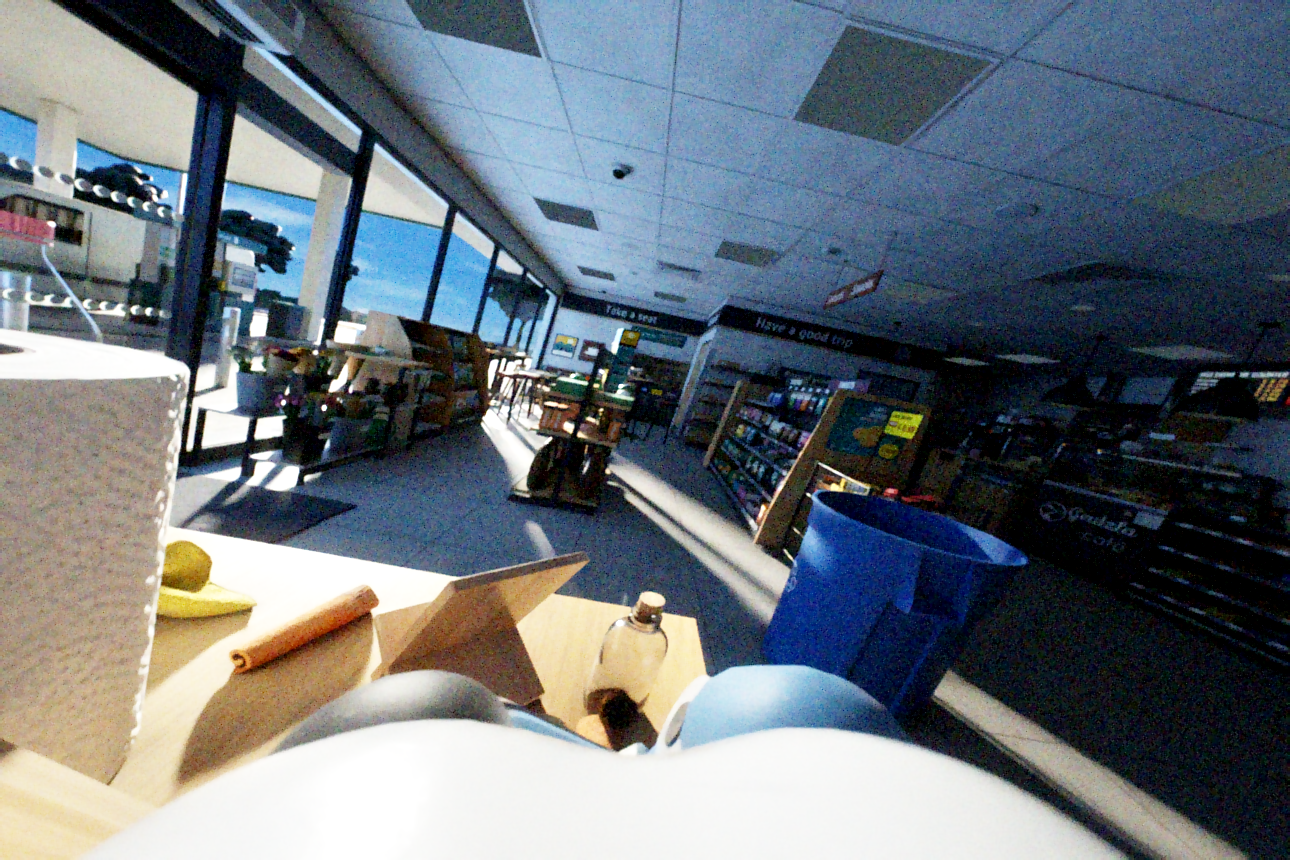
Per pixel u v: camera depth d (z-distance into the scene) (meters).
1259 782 1.370
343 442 2.477
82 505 0.127
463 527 2.025
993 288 3.691
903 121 1.892
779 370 6.233
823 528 1.339
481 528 2.054
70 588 0.132
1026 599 2.630
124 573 0.148
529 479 2.560
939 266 3.451
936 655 1.161
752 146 2.325
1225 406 3.222
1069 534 3.577
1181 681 1.961
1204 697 1.855
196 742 0.192
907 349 6.185
